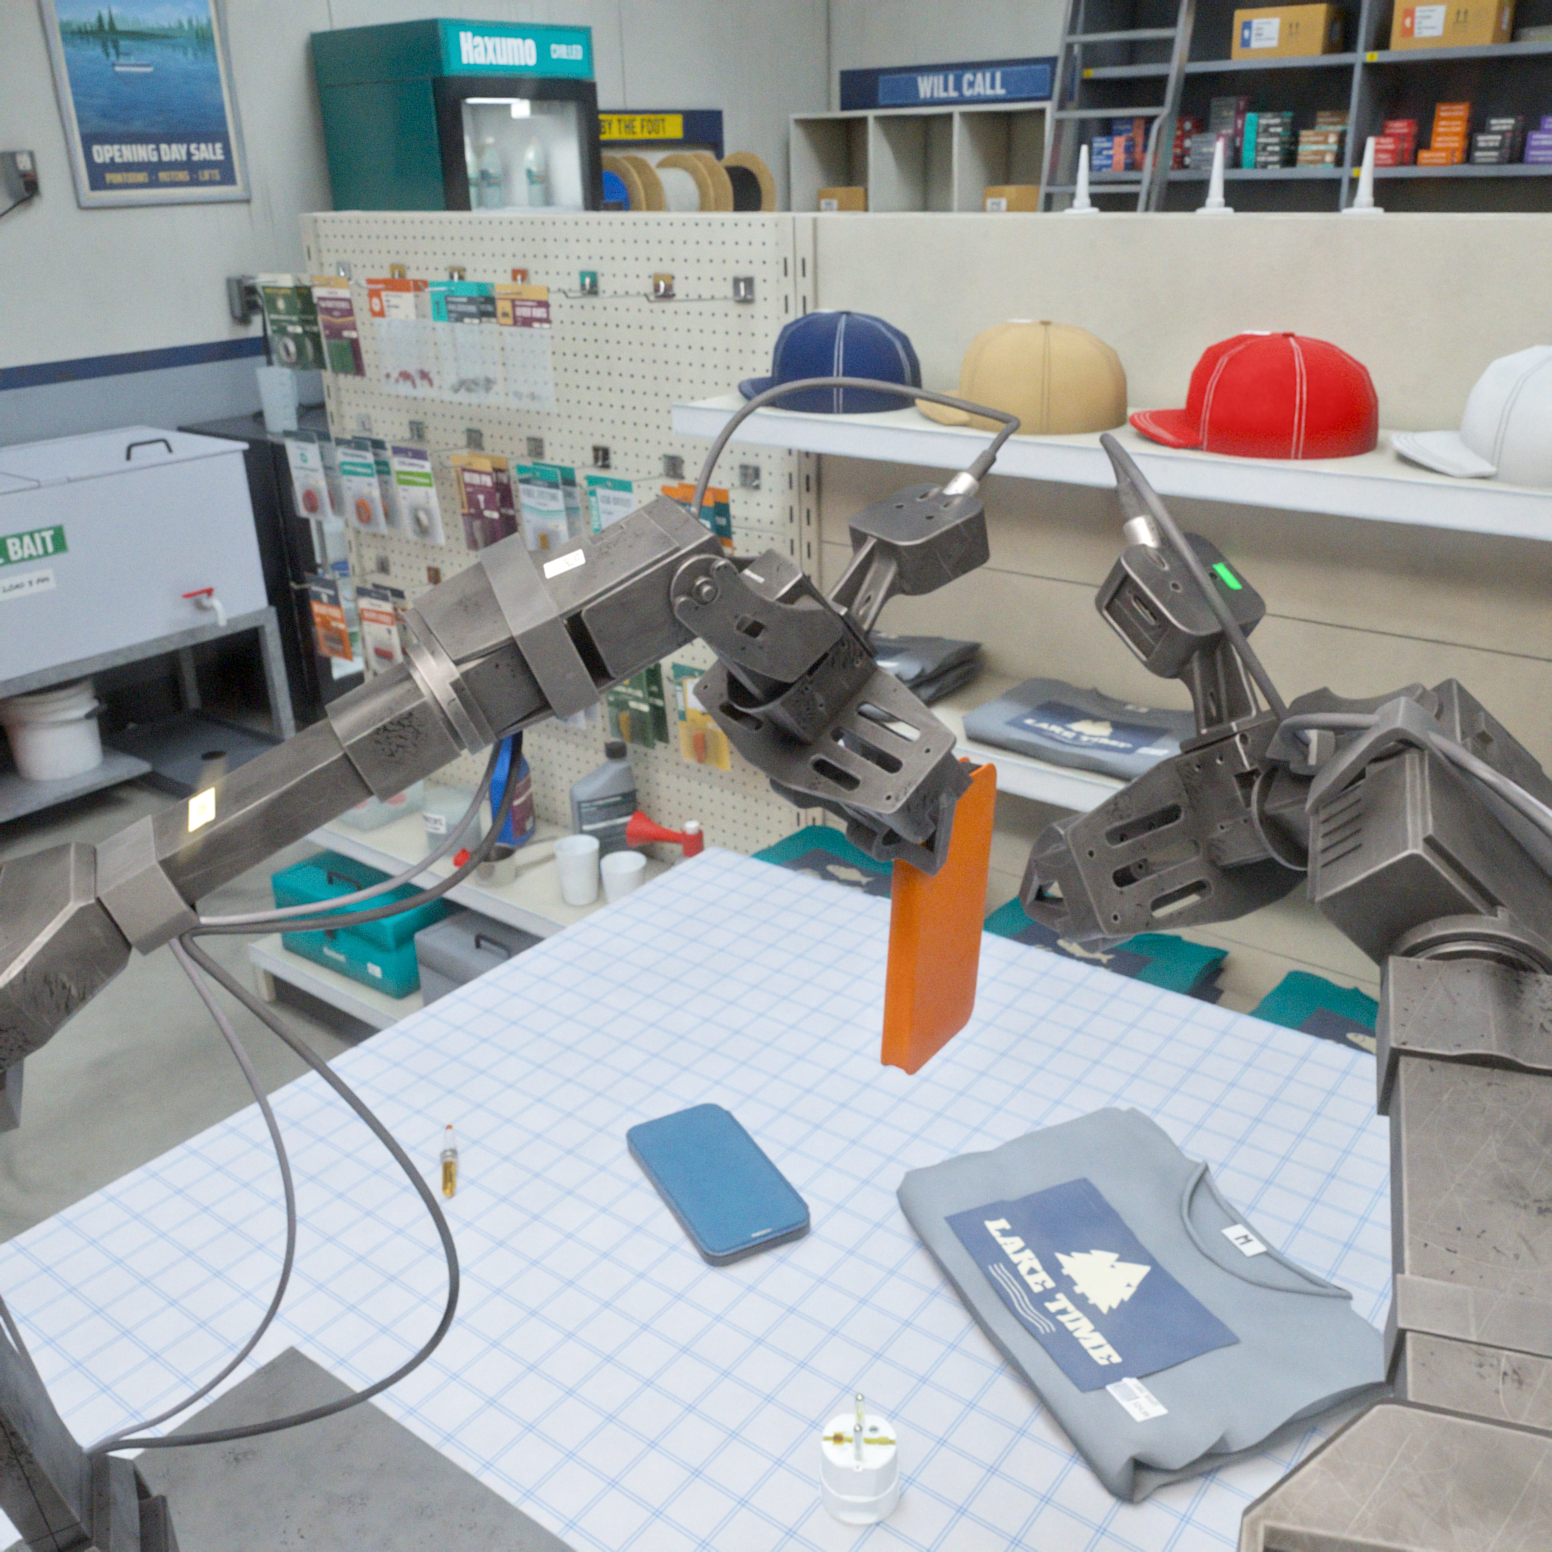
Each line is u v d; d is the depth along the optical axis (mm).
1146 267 1758
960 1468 860
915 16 6037
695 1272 1017
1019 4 5751
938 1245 996
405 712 521
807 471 2161
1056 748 1745
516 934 2645
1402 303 1595
